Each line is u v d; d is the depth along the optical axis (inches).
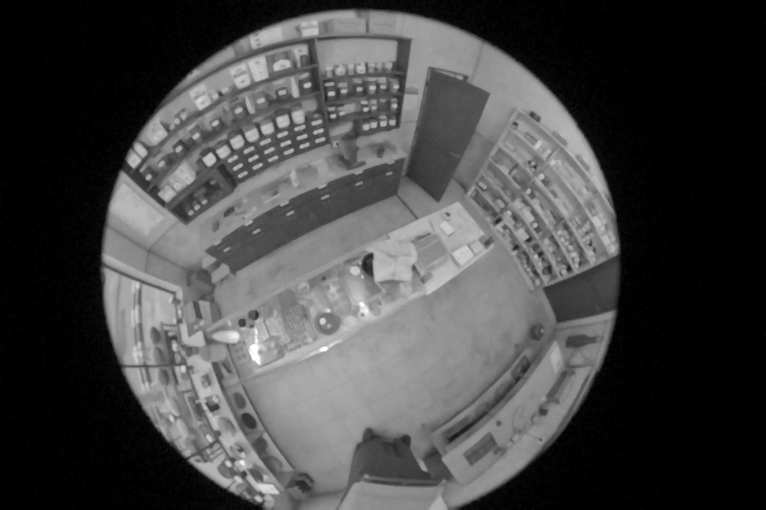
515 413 38.44
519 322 81.27
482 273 93.51
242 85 26.94
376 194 100.28
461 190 117.94
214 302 88.09
